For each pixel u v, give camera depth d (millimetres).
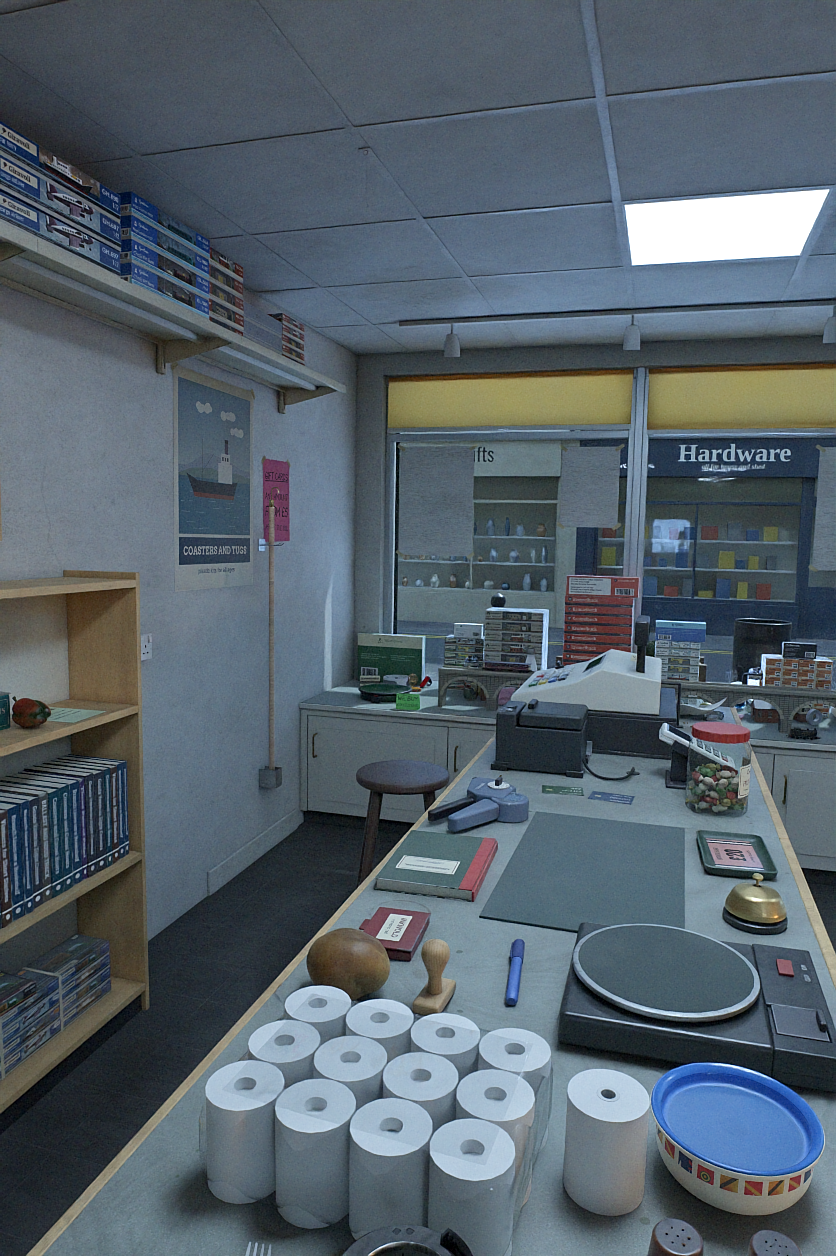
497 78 1753
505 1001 920
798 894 1213
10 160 1727
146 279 2211
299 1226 609
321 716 4006
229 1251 586
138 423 2700
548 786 1726
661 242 2713
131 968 2465
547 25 1562
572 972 911
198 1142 693
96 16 1551
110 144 2083
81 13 1542
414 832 1395
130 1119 1999
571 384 4267
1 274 2063
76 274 2060
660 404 4154
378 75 1750
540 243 2751
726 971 892
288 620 3865
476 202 2424
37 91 1825
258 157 2151
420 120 1938
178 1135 701
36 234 1817
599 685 1994
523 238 2708
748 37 1580
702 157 2094
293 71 1740
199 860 3200
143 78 1770
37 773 2228
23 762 2260
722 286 3165
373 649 4592
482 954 1025
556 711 1834
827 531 4044
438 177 2257
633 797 1661
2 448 2149
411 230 2659
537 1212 627
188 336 2633
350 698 4144
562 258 2896
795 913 1150
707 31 1565
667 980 872
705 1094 702
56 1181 1794
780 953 956
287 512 3795
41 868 2048
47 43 1639
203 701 3175
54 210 1862
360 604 4672
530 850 1361
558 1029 838
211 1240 595
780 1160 625
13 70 1734
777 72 1698
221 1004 2510
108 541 2584
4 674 2179
